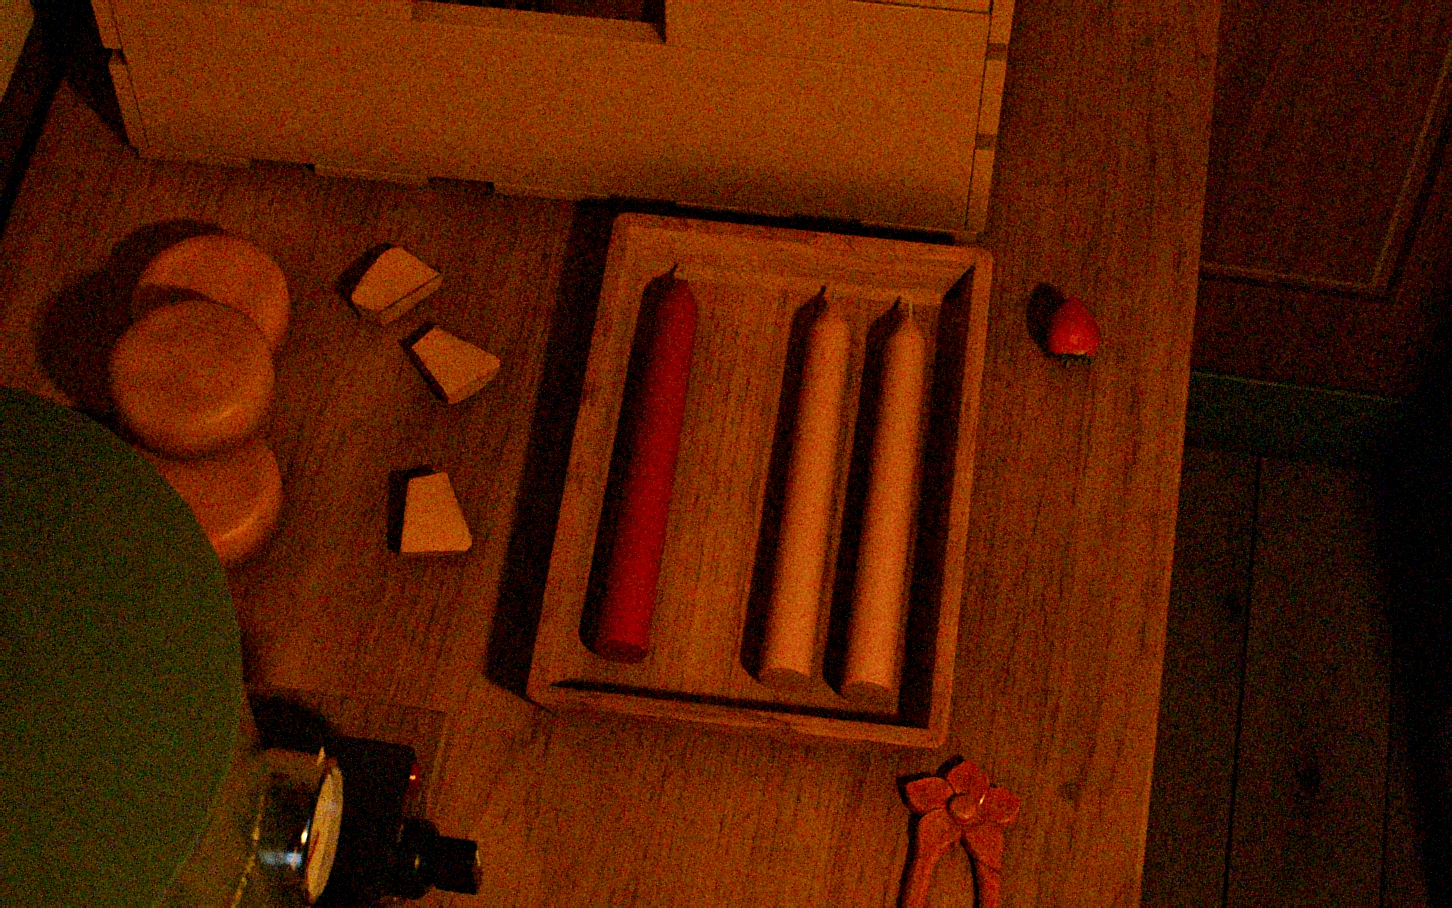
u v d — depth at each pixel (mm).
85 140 1324
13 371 1254
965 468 1191
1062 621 1186
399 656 1177
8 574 767
